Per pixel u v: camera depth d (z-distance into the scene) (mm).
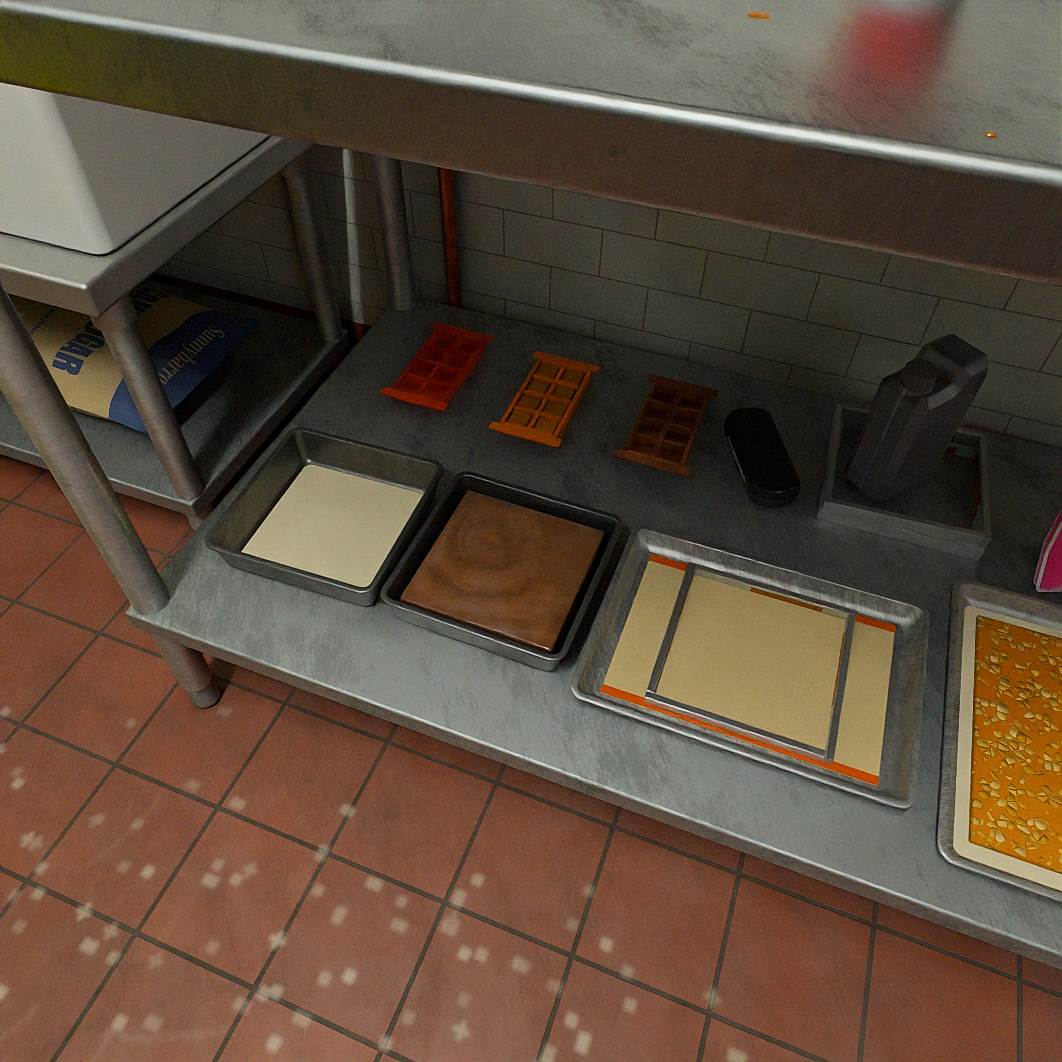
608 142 309
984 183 273
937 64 320
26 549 1266
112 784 1021
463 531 956
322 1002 866
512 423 1108
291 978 881
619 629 909
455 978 882
